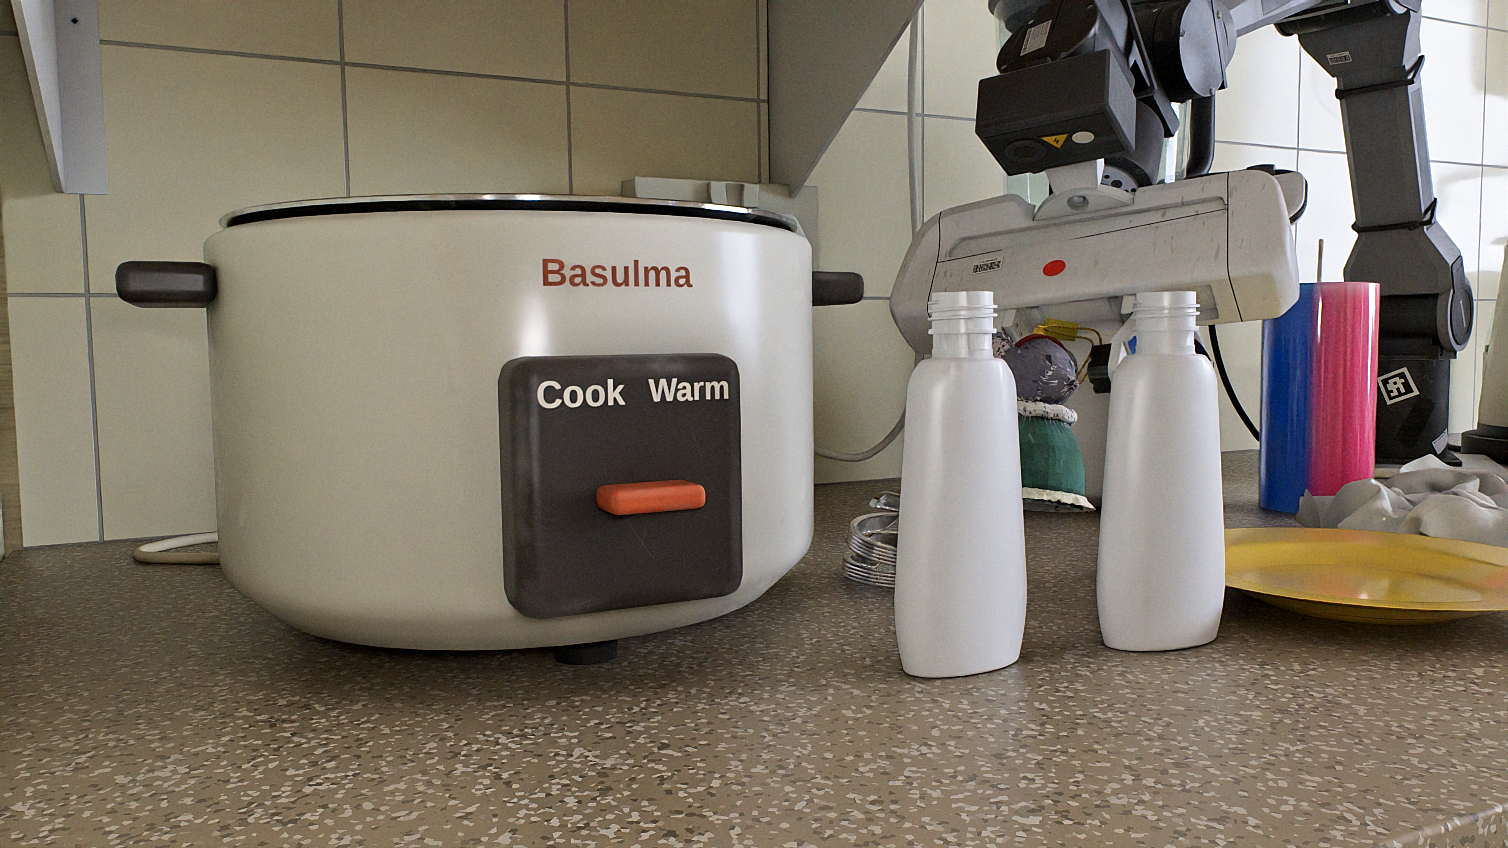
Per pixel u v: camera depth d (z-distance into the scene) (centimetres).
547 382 34.8
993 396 38.9
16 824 28.1
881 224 90.7
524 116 77.5
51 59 62.7
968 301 38.5
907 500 38.8
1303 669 39.6
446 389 36.3
